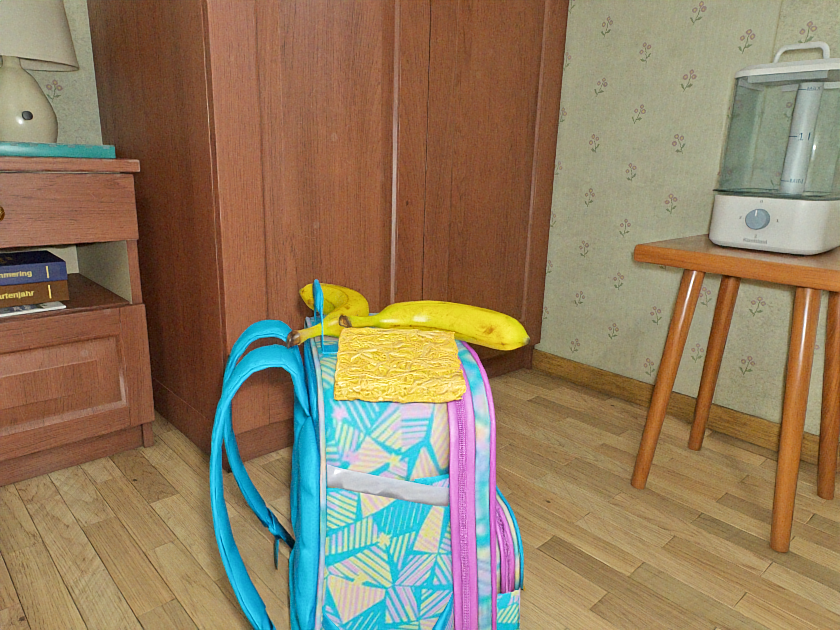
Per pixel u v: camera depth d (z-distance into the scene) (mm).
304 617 569
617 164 1462
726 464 1224
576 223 1568
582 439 1310
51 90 1299
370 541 542
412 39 1189
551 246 1636
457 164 1350
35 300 1085
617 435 1335
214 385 1117
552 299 1659
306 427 586
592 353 1591
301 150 1076
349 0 1081
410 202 1271
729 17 1240
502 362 1668
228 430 682
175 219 1135
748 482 1158
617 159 1460
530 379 1653
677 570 903
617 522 1016
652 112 1381
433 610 578
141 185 1239
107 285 1236
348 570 545
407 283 1312
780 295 1244
